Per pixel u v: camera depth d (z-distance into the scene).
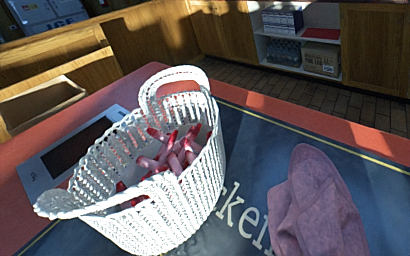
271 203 0.299
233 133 0.442
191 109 0.399
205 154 0.271
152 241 0.244
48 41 1.353
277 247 0.253
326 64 1.735
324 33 1.774
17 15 3.851
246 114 0.489
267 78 2.055
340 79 1.715
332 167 0.341
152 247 0.251
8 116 0.730
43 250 0.295
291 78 2.001
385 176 0.325
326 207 0.273
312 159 0.363
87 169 0.278
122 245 0.245
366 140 0.388
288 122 0.452
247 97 0.548
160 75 0.385
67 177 0.399
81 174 0.266
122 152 0.334
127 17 1.852
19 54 1.252
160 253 0.264
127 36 1.858
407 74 1.374
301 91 1.805
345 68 1.600
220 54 2.379
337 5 1.766
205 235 0.286
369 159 0.353
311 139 0.404
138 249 0.251
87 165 0.279
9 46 1.269
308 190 0.304
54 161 0.486
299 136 0.414
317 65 1.790
